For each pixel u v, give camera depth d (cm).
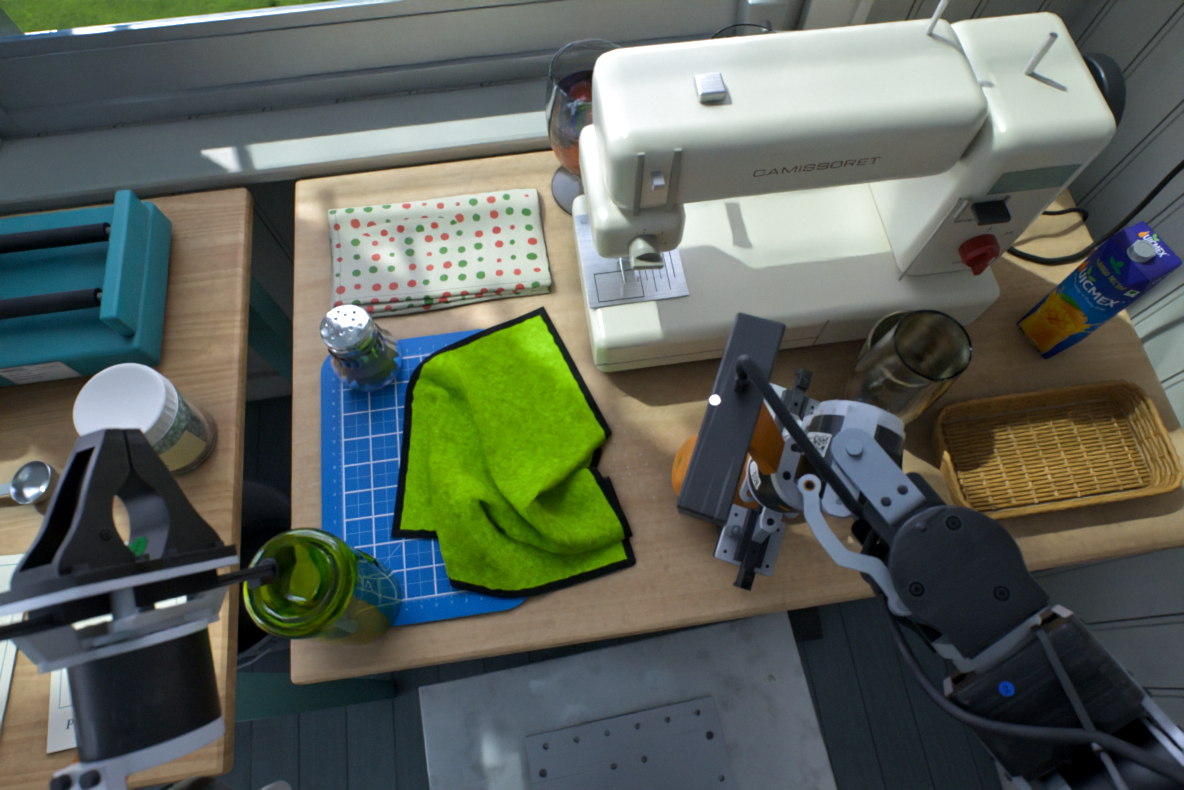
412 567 62.6
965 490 65.4
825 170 50.4
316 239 75.4
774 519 52.8
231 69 76.3
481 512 61.4
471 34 76.8
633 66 48.4
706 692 83.9
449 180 78.3
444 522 62.0
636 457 66.7
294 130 79.6
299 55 76.0
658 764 80.2
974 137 51.1
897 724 125.7
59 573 29.2
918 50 49.2
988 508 64.8
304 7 71.6
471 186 78.0
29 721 58.1
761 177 50.2
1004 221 53.6
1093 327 64.4
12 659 59.6
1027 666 35.7
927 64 48.7
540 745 80.8
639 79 48.0
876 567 39.6
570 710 83.1
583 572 62.6
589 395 68.7
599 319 64.1
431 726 82.4
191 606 33.6
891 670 129.0
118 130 79.5
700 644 85.9
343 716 125.7
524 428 67.2
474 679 84.3
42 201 77.0
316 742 124.1
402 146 78.8
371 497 64.9
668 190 49.9
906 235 62.5
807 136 47.3
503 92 81.7
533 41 78.8
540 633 60.9
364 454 66.4
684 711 82.2
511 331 71.1
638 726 82.5
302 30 73.2
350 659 60.0
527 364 69.9
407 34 75.6
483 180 78.3
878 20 81.6
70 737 57.5
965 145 50.3
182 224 76.1
